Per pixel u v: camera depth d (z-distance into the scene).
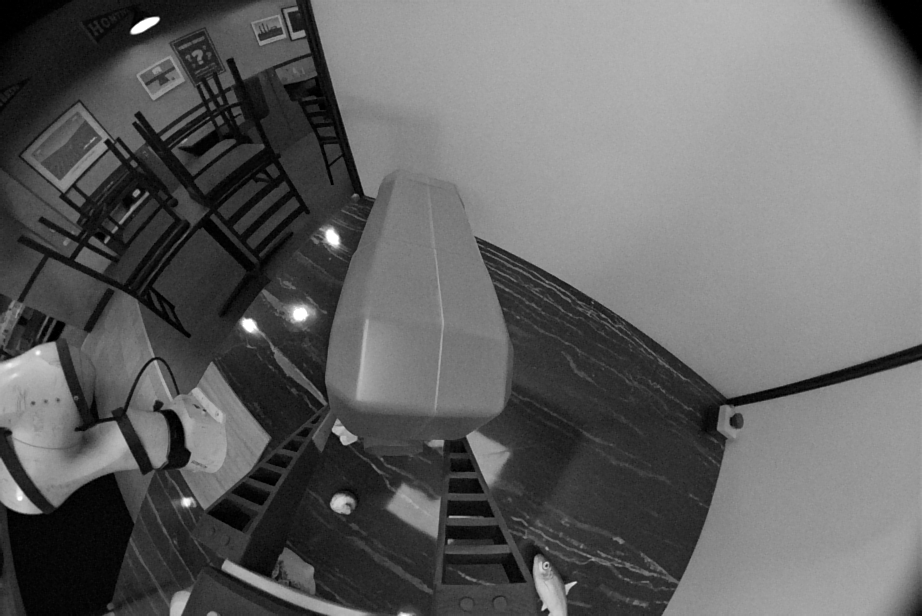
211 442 0.334
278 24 1.288
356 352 0.064
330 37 0.219
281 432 0.397
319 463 0.380
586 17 0.106
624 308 0.465
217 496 0.323
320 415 0.127
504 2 0.124
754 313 0.234
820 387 0.156
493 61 0.204
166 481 0.320
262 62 1.592
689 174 0.187
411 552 0.324
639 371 0.443
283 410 0.414
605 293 0.470
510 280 0.522
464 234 0.118
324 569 0.299
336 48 0.240
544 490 0.365
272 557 0.062
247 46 1.261
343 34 0.211
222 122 1.413
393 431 0.082
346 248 0.561
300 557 0.304
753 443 0.279
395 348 0.067
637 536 0.311
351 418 0.071
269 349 0.461
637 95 0.154
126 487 0.743
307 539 0.320
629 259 0.365
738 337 0.287
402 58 0.240
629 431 0.397
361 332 0.065
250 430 0.385
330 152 2.057
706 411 0.398
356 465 0.382
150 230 0.548
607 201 0.307
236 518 0.070
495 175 0.390
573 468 0.377
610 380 0.438
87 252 0.952
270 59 1.640
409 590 0.293
